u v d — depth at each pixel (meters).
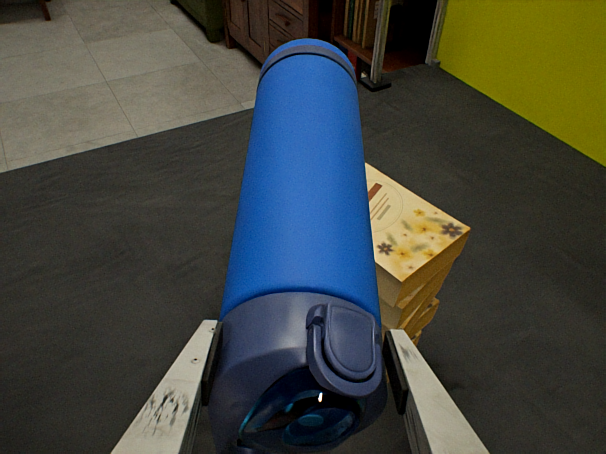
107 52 3.192
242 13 2.878
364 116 1.118
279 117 0.266
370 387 0.158
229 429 0.188
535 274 0.775
